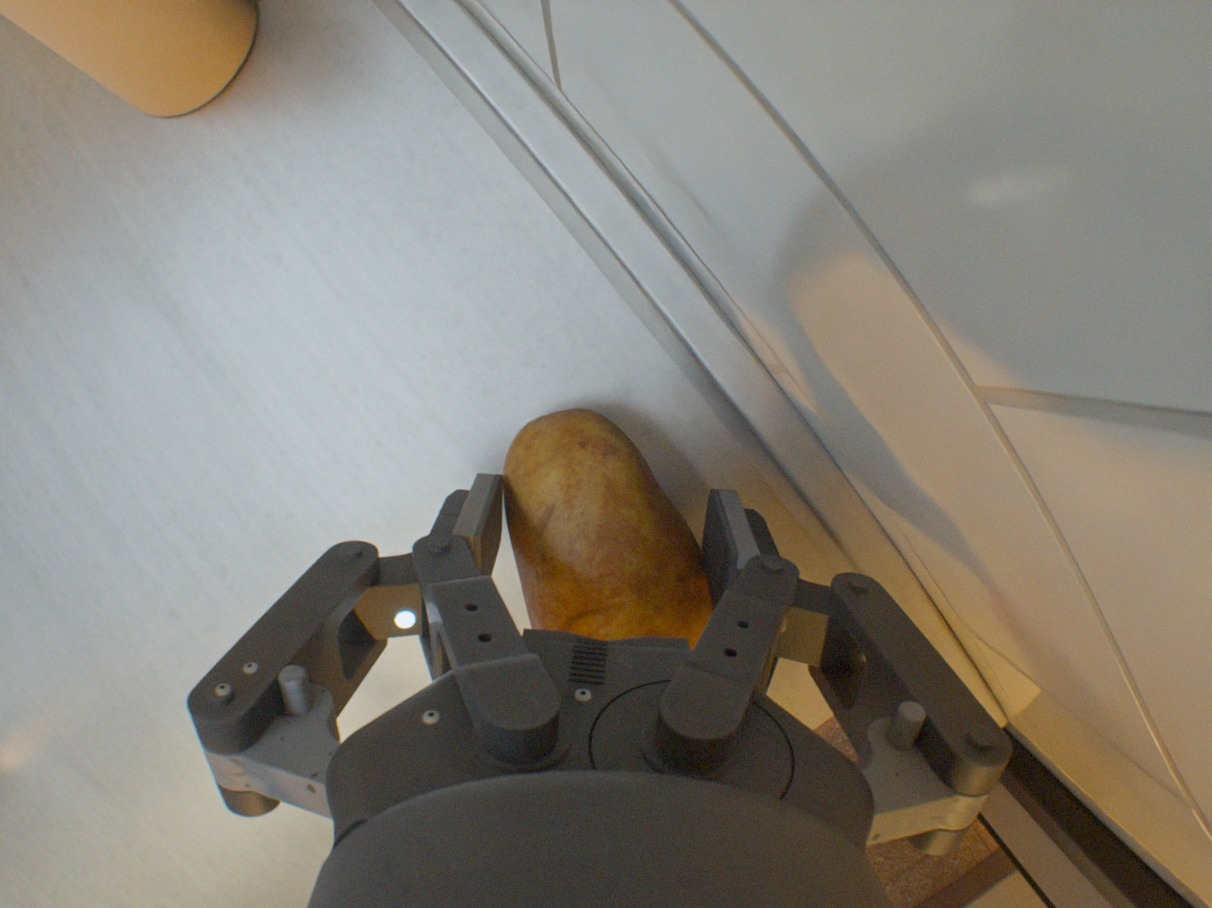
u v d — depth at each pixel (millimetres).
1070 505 60
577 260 209
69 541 222
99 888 245
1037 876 962
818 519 160
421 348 213
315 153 205
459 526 157
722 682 101
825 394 123
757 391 155
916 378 77
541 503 174
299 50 200
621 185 150
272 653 108
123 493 219
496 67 145
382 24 199
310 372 214
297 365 213
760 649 113
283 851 239
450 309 211
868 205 58
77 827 240
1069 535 64
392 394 215
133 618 226
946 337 62
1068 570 69
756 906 50
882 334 78
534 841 55
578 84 116
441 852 56
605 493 173
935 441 86
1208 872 84
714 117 75
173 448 217
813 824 63
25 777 237
